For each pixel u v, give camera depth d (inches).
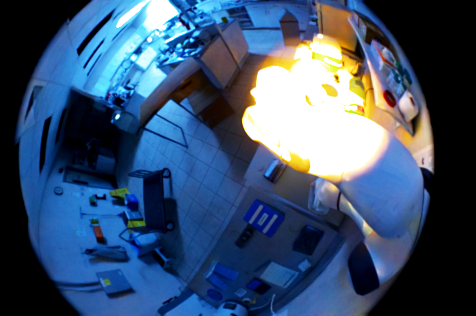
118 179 142.46
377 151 2.41
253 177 31.53
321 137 5.26
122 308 19.83
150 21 102.74
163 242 83.93
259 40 83.37
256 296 20.98
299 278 18.79
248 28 92.47
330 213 21.28
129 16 62.59
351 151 3.65
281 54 71.02
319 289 10.82
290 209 24.69
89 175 110.90
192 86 50.20
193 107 68.67
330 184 12.13
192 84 49.30
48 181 38.55
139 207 105.64
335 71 23.41
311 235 19.90
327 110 25.43
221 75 72.89
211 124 80.87
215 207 71.02
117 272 40.81
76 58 27.48
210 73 67.61
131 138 141.59
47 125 26.64
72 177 80.26
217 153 77.51
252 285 22.68
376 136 2.56
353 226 14.24
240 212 29.53
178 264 73.97
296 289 16.86
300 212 25.75
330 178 5.31
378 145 2.40
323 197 12.60
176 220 81.72
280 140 7.63
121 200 111.54
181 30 116.77
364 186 2.87
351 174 3.61
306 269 18.15
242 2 58.30
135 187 114.39
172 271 72.64
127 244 71.90
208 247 67.42
